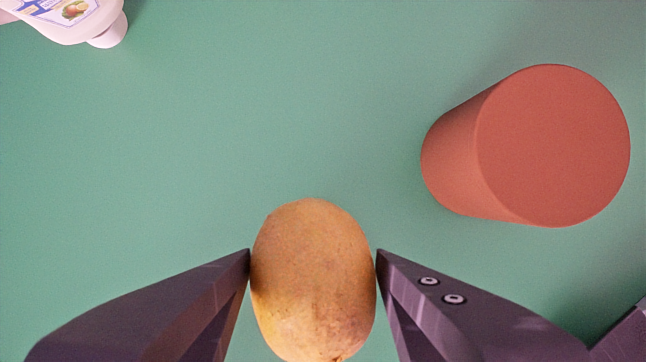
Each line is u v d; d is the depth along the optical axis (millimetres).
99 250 354
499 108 243
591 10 374
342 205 362
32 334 351
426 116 366
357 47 366
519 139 243
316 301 117
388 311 129
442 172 307
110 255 354
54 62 356
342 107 364
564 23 373
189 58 360
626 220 371
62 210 354
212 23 362
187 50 360
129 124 357
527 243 367
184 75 360
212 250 358
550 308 367
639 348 321
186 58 360
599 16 374
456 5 369
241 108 361
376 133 364
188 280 105
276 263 123
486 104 243
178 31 360
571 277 368
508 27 371
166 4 361
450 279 107
